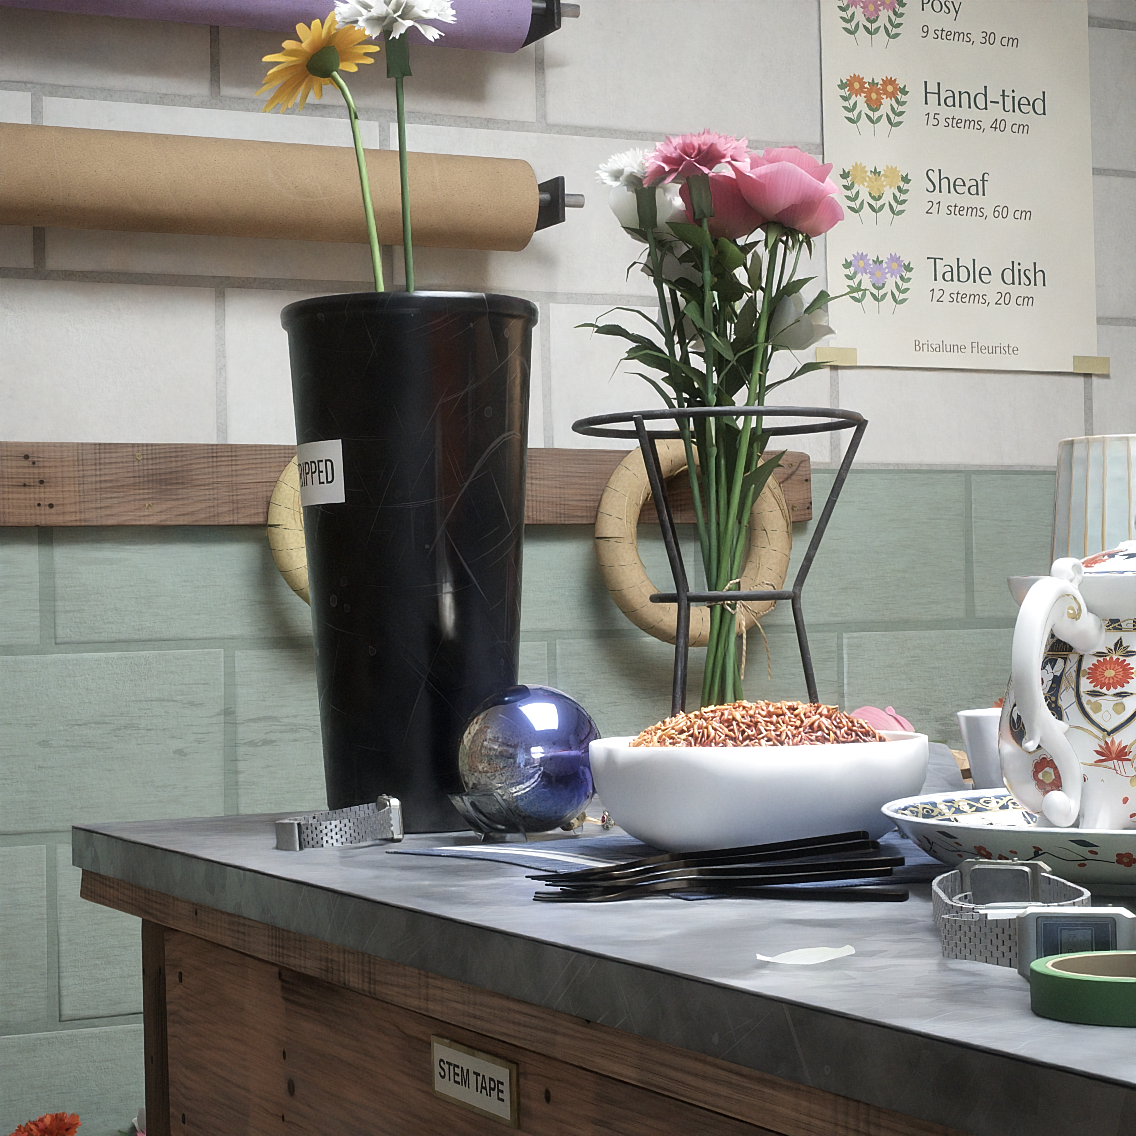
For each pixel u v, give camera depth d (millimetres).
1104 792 978
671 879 1013
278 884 1147
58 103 2607
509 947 918
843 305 3041
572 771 1267
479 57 2832
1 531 2566
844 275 3043
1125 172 3259
